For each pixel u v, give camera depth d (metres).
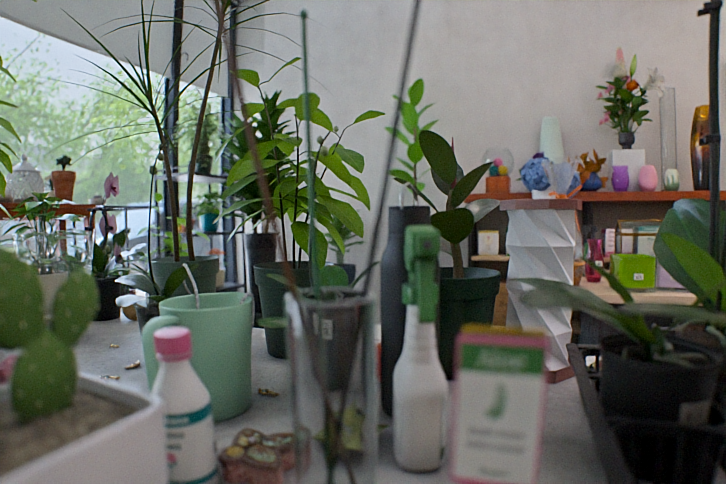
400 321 0.466
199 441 0.327
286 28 2.698
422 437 0.365
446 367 0.604
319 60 2.615
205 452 0.332
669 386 0.308
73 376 0.247
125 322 0.984
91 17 2.077
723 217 0.456
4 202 1.443
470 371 0.222
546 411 0.480
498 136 2.217
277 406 0.529
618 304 1.228
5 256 0.209
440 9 2.278
